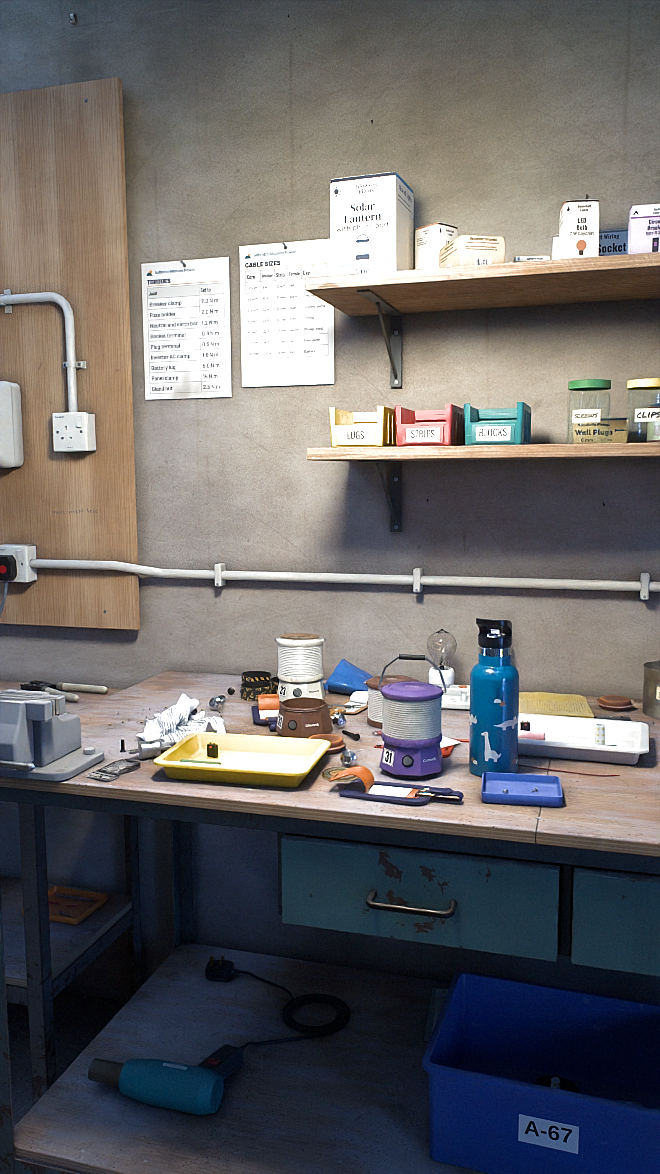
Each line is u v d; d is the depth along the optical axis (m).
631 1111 1.353
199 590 2.096
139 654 2.159
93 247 2.024
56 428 2.058
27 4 2.049
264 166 1.936
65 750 1.443
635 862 1.167
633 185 1.734
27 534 2.158
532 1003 1.683
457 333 1.860
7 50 2.076
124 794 1.339
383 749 1.391
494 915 1.210
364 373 1.926
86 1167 1.482
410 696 1.345
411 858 1.235
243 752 1.489
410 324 1.885
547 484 1.844
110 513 2.088
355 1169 1.465
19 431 2.116
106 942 2.061
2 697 1.371
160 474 2.088
